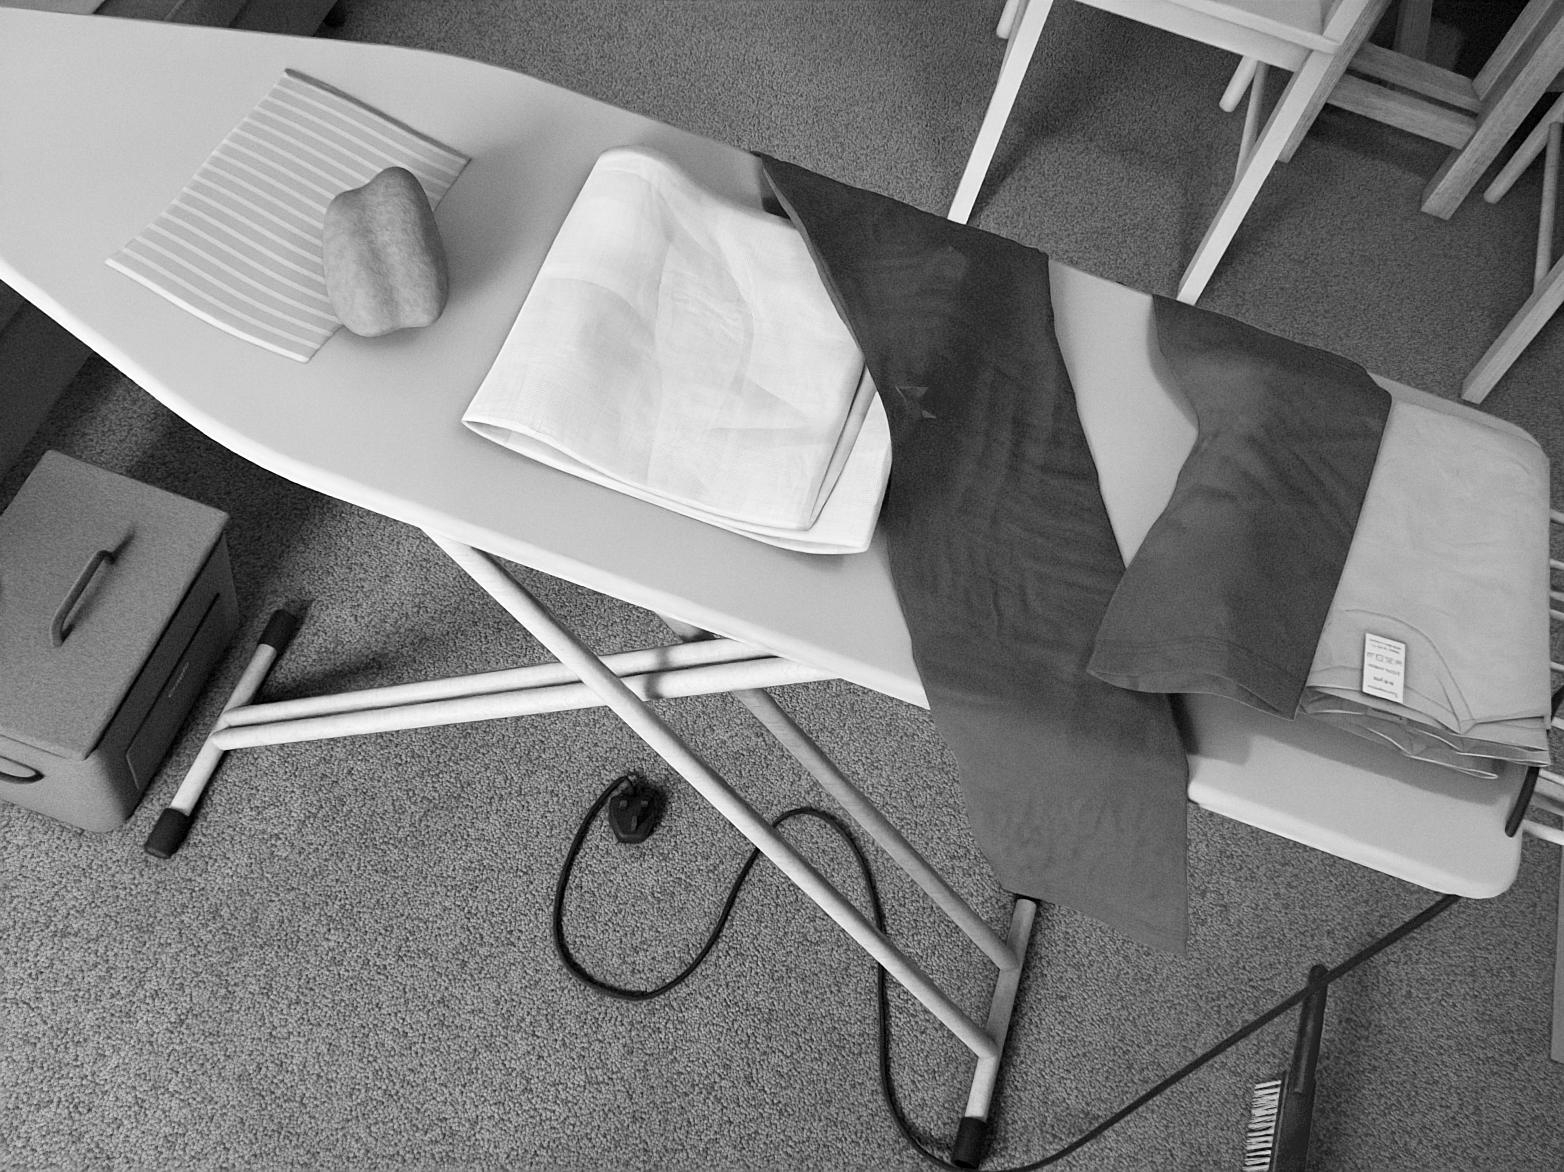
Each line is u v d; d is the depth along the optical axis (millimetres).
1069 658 996
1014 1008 1830
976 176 2320
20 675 1611
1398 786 993
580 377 1014
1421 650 988
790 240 1112
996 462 1059
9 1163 1586
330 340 1023
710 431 1027
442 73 1150
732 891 1836
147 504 1725
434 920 1770
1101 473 1072
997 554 1025
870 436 1019
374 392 1010
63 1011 1662
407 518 985
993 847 1077
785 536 994
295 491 2000
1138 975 1873
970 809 1048
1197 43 2688
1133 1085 1809
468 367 1031
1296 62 2099
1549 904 2007
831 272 1078
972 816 1054
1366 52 2467
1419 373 2408
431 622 1944
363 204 1024
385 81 1137
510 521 981
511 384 1005
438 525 978
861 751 1954
